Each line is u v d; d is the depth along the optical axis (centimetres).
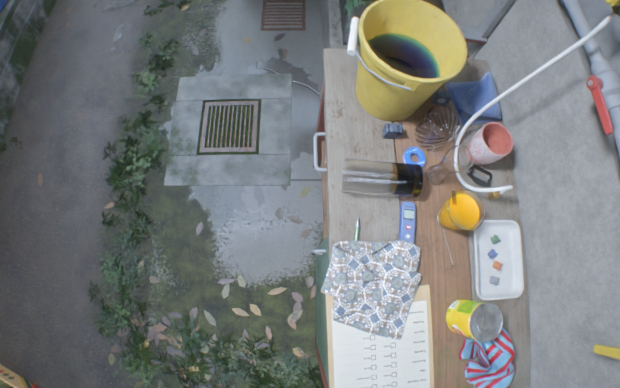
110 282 140.7
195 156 158.5
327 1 144.7
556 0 49.9
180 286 141.9
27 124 162.2
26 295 135.9
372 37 65.1
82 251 144.0
